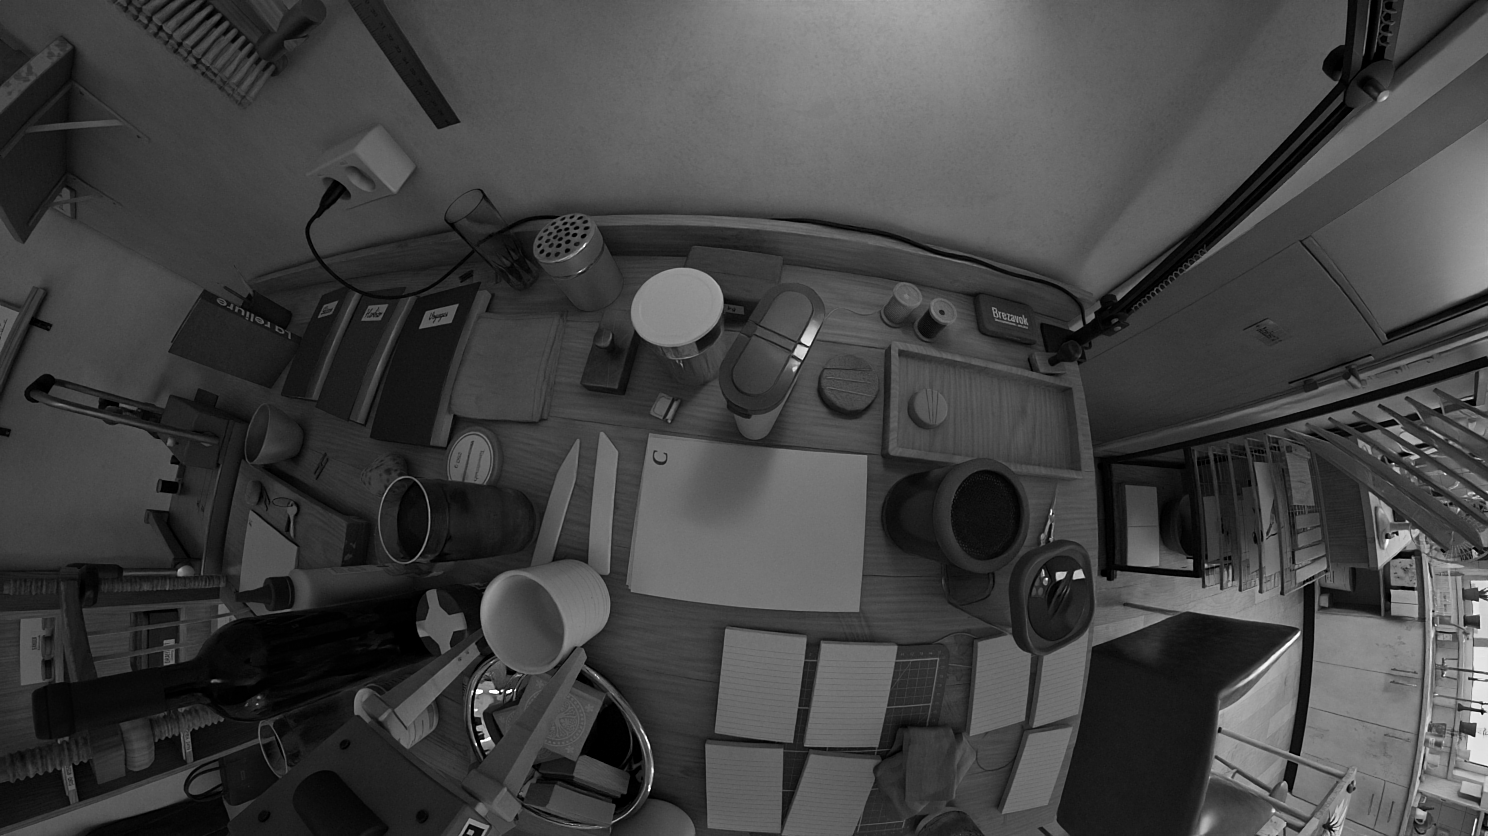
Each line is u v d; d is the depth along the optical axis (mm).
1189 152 136
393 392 309
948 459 294
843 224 324
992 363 324
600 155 274
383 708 103
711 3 145
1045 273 341
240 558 204
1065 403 328
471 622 204
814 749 233
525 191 311
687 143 263
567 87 200
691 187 316
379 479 259
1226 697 283
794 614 275
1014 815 194
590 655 259
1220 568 549
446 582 269
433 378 304
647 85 206
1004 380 336
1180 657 458
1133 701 476
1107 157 180
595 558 282
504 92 193
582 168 288
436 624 193
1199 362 400
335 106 147
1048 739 216
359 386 301
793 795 217
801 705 247
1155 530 979
